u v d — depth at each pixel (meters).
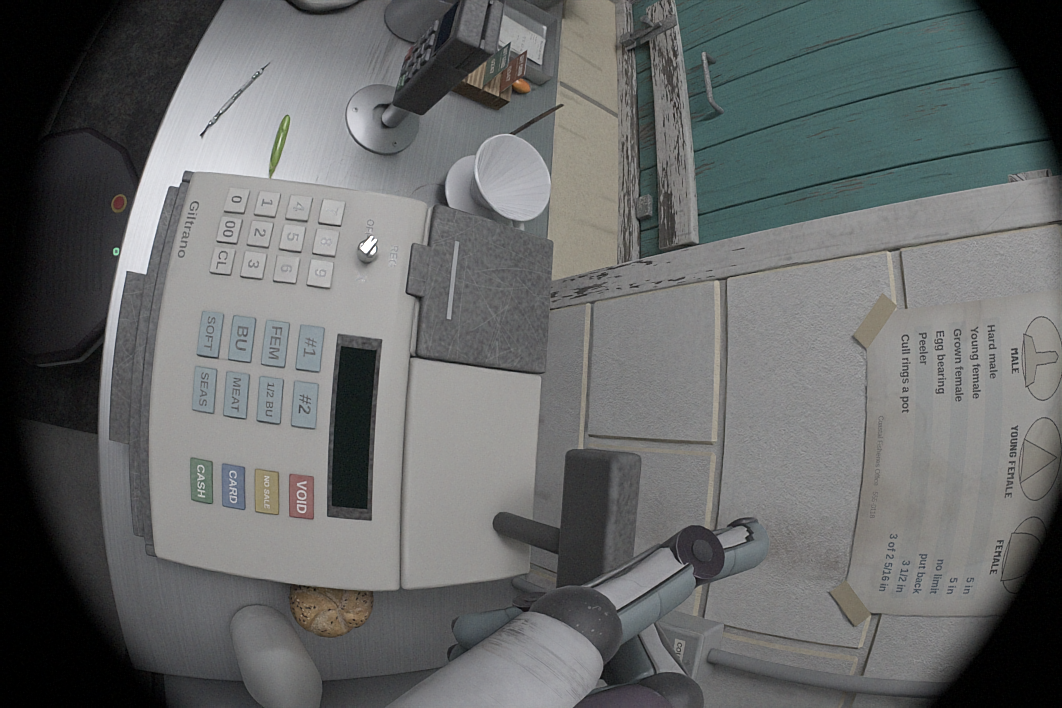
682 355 0.548
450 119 0.672
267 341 0.350
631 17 0.961
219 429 0.326
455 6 0.421
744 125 0.709
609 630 0.090
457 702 0.065
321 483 0.355
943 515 0.286
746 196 0.697
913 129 0.478
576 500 0.354
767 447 0.447
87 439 0.855
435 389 0.417
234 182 0.353
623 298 0.632
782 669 0.340
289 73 0.514
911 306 0.350
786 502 0.418
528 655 0.078
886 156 0.514
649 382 0.579
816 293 0.431
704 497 0.492
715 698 0.406
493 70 0.659
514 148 0.616
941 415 0.310
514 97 0.754
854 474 0.369
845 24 0.554
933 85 0.443
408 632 0.548
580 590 0.098
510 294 0.471
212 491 0.313
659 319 0.582
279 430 0.348
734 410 0.485
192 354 0.324
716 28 0.767
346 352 0.378
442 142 0.661
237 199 0.350
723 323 0.517
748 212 0.692
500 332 0.460
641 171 0.883
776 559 0.409
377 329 0.392
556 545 0.369
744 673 0.393
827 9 0.578
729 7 0.744
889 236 0.373
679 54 0.816
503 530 0.425
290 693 0.295
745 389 0.479
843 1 0.551
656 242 0.828
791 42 0.639
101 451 0.339
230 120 0.464
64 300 0.691
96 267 0.758
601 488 0.338
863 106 0.541
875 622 0.309
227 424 0.330
